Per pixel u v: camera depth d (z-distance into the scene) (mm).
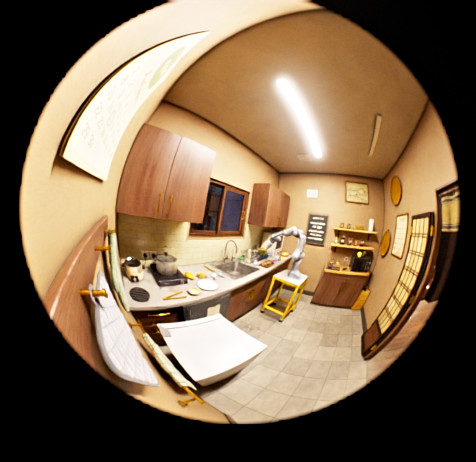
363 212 1599
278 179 2989
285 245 2671
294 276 1499
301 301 1822
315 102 698
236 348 325
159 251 1095
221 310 973
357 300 946
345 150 1231
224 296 991
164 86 343
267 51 253
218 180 1676
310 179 2494
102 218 208
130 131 320
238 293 1226
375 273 958
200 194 1102
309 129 1151
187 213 1020
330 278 1549
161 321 508
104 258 201
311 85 500
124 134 247
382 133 412
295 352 495
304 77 438
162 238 1127
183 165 941
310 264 2213
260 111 1104
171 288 791
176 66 180
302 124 1132
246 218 2165
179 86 665
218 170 1633
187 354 197
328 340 484
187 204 1013
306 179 2557
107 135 97
